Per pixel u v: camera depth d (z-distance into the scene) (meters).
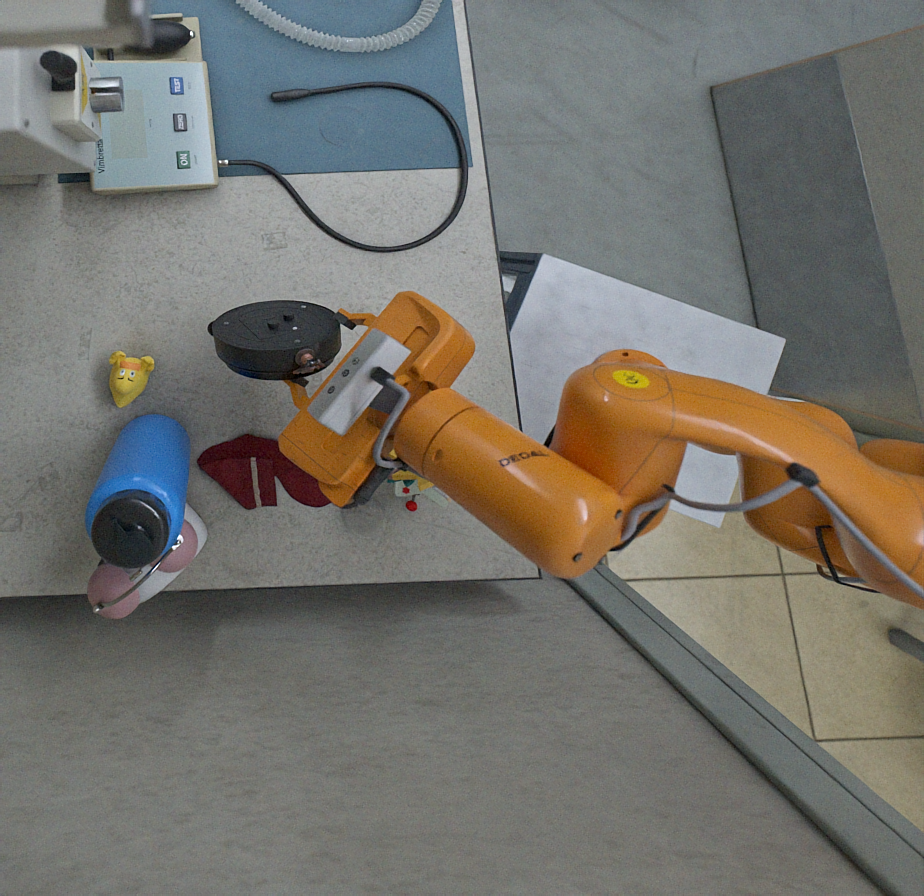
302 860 0.464
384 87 0.829
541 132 1.730
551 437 0.481
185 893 0.444
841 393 1.420
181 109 0.775
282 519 0.742
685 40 1.771
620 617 0.715
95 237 0.801
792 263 1.522
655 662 0.645
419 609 0.761
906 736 1.479
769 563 1.541
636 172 1.709
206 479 0.750
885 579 0.364
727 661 1.506
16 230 0.803
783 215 1.539
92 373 0.772
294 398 0.573
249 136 0.819
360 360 0.473
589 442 0.422
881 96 1.302
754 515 0.654
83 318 0.784
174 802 0.515
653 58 1.763
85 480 0.751
